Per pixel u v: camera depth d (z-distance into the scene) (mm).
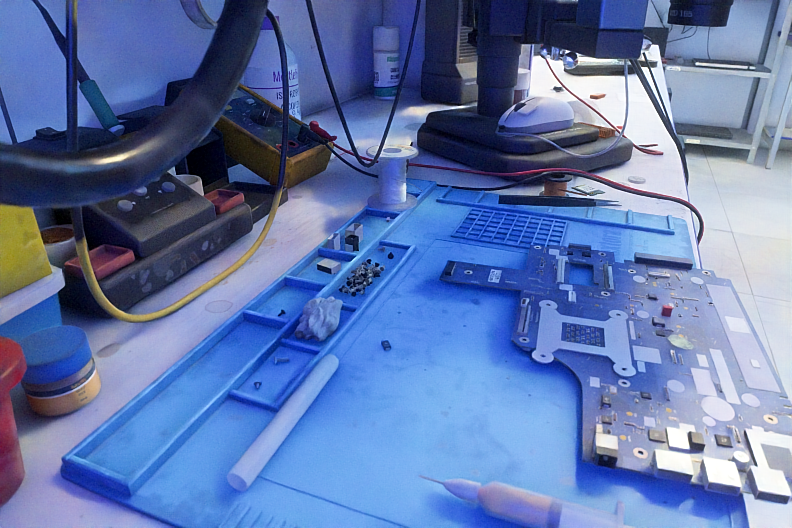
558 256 435
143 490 239
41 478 247
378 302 384
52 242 364
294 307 378
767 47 3408
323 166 649
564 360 314
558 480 245
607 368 307
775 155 3518
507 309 376
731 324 346
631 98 1111
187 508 231
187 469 250
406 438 269
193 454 259
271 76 701
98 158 167
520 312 361
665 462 238
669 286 391
